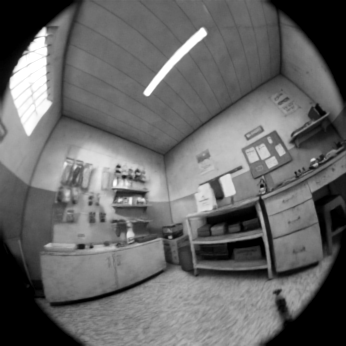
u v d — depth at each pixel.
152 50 0.737
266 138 1.041
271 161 0.965
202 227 1.190
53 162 0.792
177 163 2.323
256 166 1.120
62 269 0.350
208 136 1.832
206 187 1.546
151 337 0.194
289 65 0.506
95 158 1.316
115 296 0.539
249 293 0.372
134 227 1.408
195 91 1.304
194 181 1.890
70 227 0.743
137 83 1.067
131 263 0.849
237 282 0.554
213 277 0.766
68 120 1.065
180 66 0.955
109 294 0.537
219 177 1.525
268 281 0.370
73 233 0.743
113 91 1.061
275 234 0.483
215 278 0.738
